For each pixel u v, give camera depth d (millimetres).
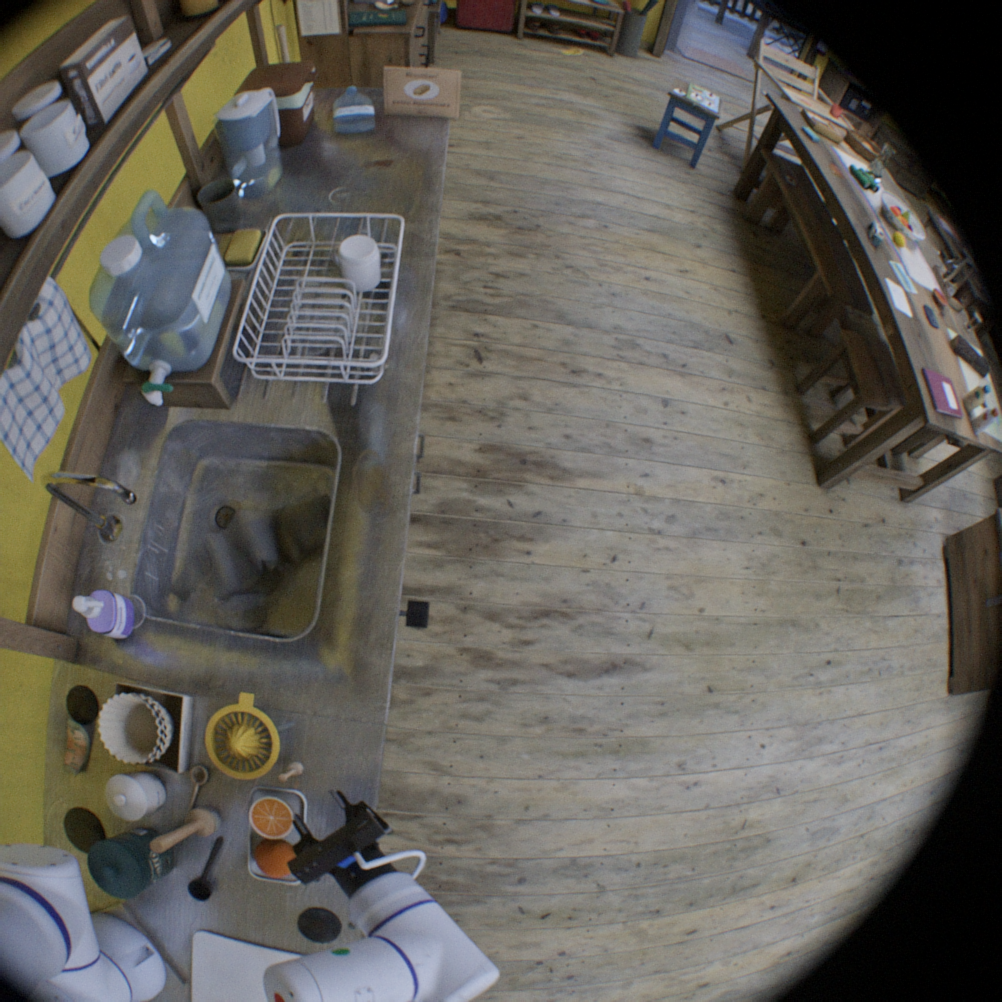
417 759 1604
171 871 732
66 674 842
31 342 600
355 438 980
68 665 848
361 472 959
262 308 1076
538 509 1860
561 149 2517
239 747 725
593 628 1727
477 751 1609
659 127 2418
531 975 1325
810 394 2022
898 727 1513
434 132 1283
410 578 1791
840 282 1702
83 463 902
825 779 1486
